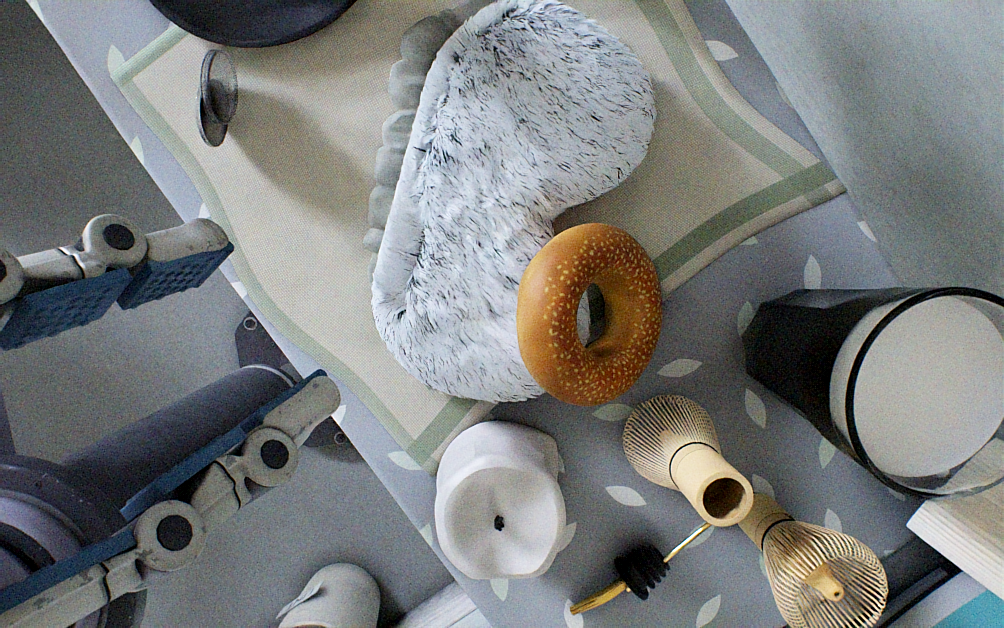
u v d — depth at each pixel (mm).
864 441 281
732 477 300
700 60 378
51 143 1234
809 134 386
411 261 356
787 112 383
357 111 379
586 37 344
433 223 351
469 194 350
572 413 401
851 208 390
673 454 342
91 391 1289
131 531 129
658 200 387
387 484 406
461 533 337
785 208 388
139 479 482
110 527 390
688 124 382
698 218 388
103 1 370
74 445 1301
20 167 1238
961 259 584
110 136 1235
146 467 499
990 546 338
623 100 347
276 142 380
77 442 1301
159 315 1275
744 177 386
